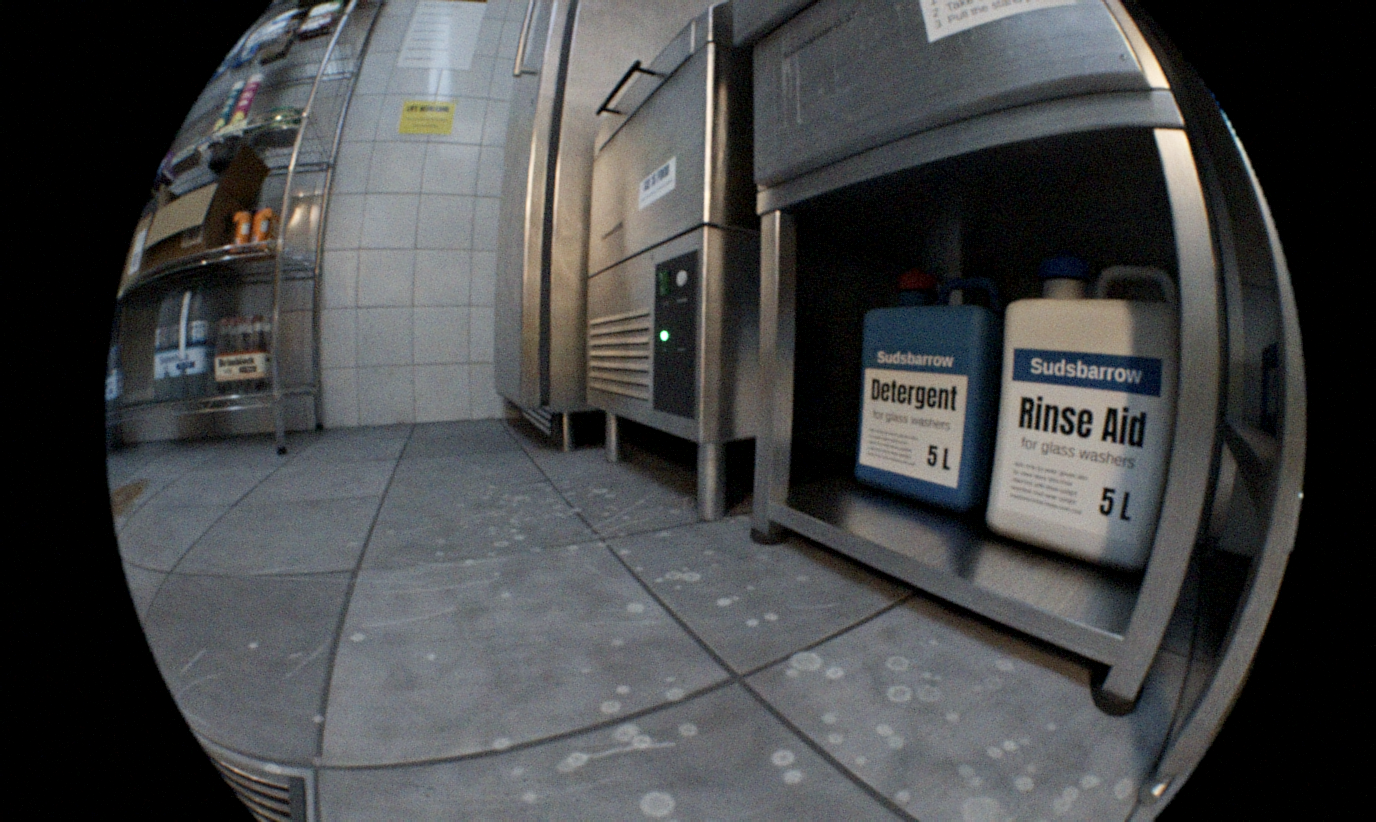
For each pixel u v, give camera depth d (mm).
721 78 525
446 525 574
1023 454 383
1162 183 227
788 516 527
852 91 359
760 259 595
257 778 107
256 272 1019
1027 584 312
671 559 520
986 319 447
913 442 530
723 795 204
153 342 764
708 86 521
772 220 517
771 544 564
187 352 726
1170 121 142
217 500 515
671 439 1273
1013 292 706
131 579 153
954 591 341
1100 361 312
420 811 158
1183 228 166
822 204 477
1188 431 182
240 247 767
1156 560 198
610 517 654
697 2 1018
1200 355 171
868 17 322
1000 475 406
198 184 764
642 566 499
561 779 207
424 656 298
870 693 286
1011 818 152
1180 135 141
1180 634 254
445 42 1209
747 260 585
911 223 511
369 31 1008
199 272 795
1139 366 279
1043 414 364
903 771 210
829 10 359
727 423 602
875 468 583
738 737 251
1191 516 178
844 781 210
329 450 958
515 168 1087
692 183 565
